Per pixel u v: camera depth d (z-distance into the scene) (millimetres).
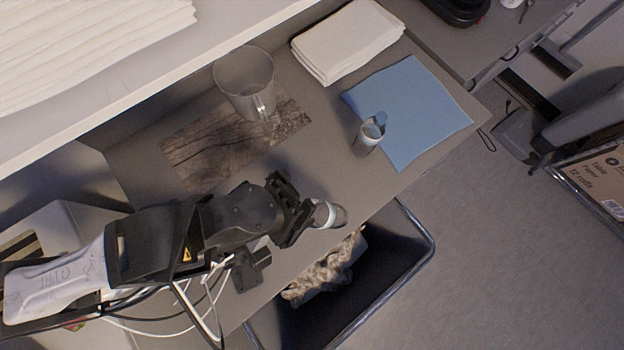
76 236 635
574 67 1518
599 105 1278
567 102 1729
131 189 732
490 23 959
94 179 855
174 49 339
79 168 782
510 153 1793
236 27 353
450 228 1623
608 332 1466
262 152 774
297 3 372
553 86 1740
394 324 1450
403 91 852
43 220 642
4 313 315
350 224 718
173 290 326
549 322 1473
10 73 271
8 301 318
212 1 366
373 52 866
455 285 1521
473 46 923
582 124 1382
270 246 694
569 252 1597
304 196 739
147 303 705
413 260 827
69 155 726
